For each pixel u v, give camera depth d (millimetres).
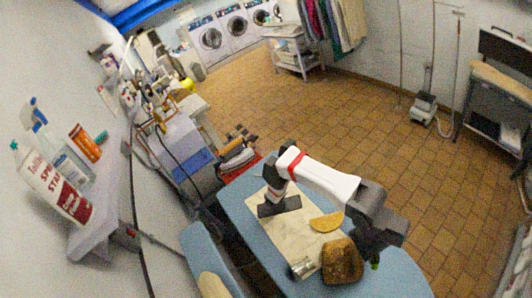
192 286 690
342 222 720
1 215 109
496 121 1306
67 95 577
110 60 1303
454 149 1611
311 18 2304
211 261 588
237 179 1063
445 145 1693
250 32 5532
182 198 1503
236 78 4503
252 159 1152
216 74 5202
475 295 663
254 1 5081
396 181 1675
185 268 768
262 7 5308
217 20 4834
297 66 3394
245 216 889
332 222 717
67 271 216
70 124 534
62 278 190
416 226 1318
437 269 997
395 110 2306
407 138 1954
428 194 1452
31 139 282
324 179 398
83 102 724
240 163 1133
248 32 5500
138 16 4039
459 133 1702
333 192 377
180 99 2104
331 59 3282
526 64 602
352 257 550
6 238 100
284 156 465
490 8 750
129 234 502
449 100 1833
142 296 390
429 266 1047
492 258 760
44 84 408
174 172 1305
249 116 3181
